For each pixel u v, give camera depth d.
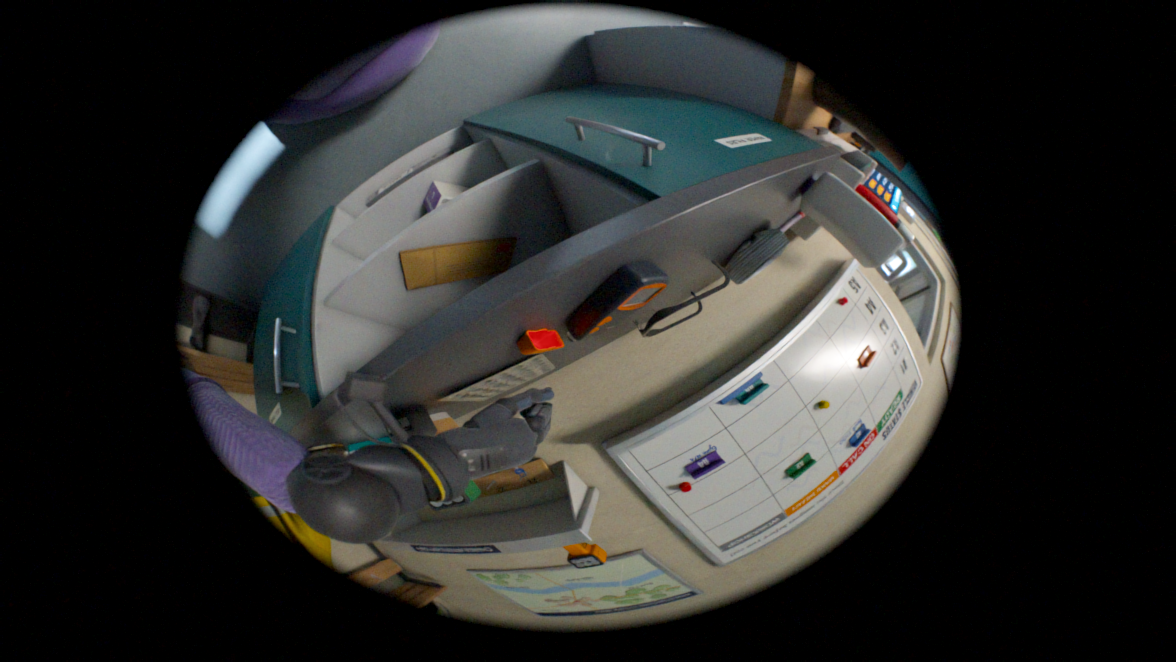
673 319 0.541
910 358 0.266
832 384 0.367
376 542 0.392
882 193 0.282
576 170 0.259
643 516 0.378
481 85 0.395
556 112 0.332
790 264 0.513
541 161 0.317
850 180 0.215
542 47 0.285
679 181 0.195
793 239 0.533
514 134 0.318
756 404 0.414
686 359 0.503
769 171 0.167
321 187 0.434
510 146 0.360
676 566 0.268
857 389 0.332
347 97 0.165
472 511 0.448
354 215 0.561
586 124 0.210
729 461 0.380
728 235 0.271
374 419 0.254
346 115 0.262
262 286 0.514
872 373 0.326
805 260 0.504
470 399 0.375
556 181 0.344
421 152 0.503
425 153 0.515
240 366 0.329
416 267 0.381
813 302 0.434
